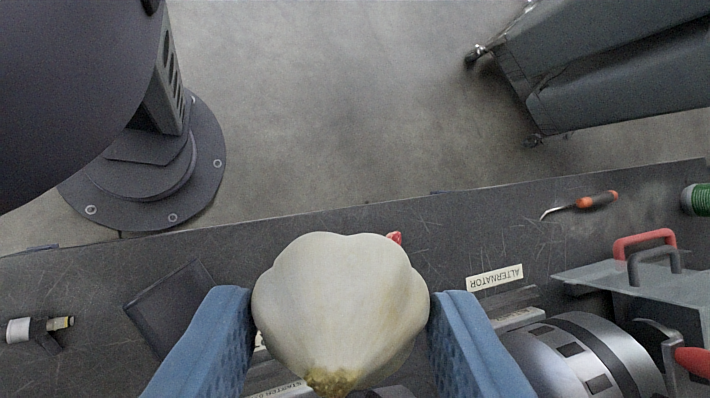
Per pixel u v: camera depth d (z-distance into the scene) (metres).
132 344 0.350
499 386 0.064
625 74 1.137
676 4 0.939
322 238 0.089
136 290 0.353
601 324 0.422
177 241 0.369
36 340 0.316
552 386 0.371
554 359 0.377
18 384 0.318
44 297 0.327
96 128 0.080
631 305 0.559
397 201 0.466
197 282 0.351
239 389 0.089
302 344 0.080
